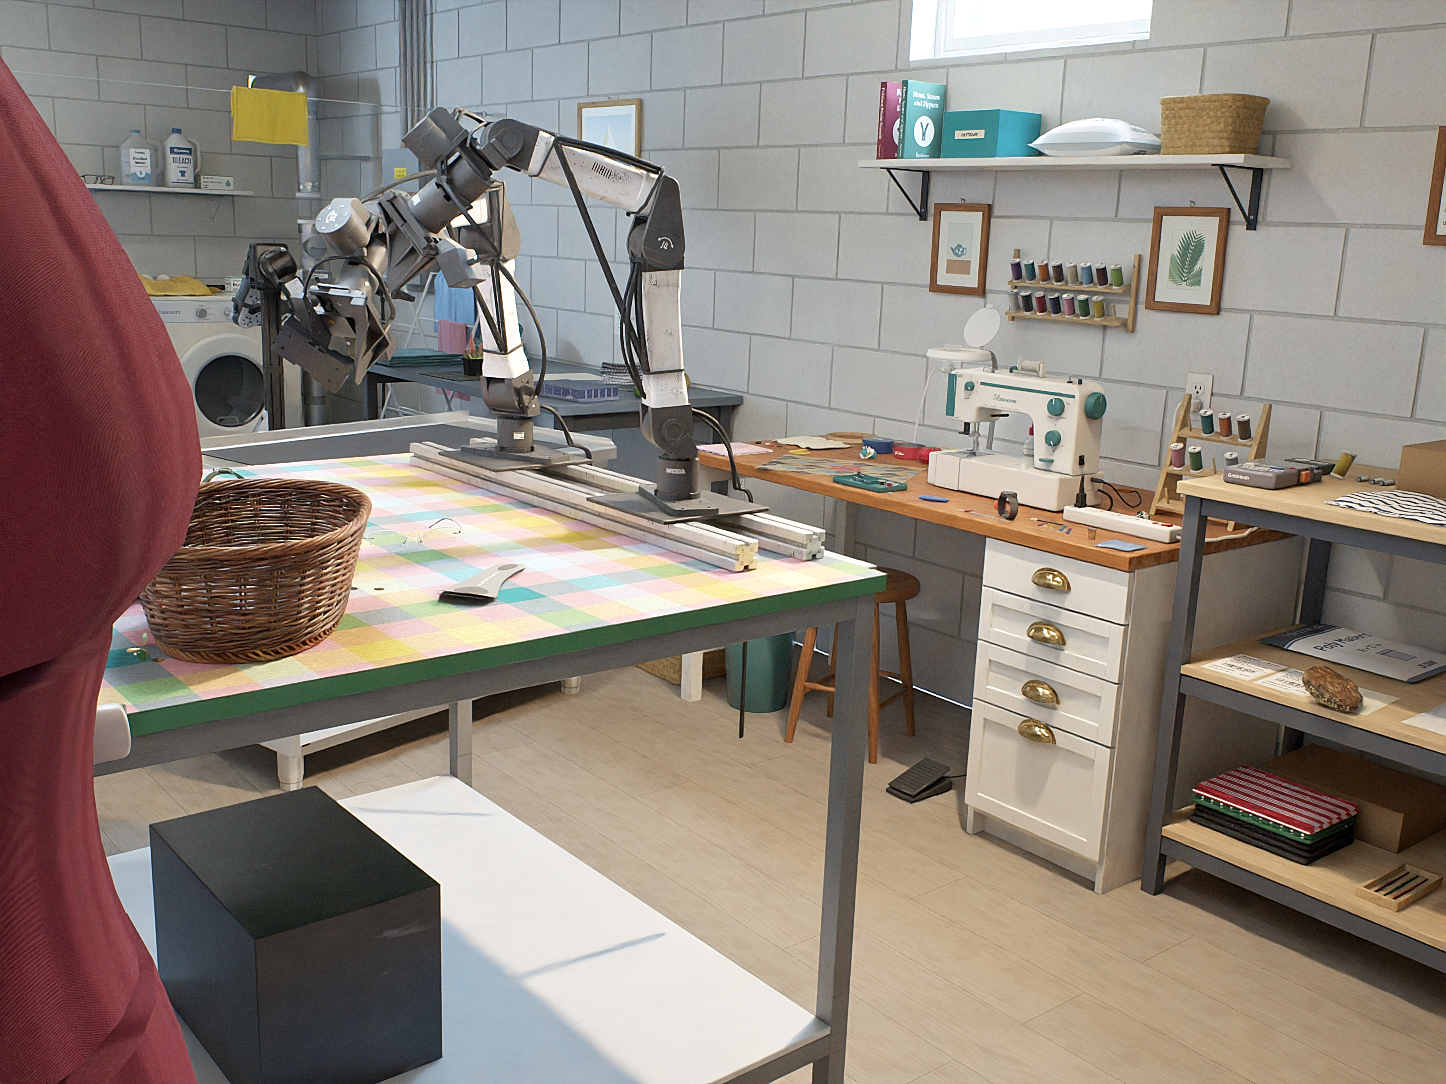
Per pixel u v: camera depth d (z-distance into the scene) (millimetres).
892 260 4105
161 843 1939
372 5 6503
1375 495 2620
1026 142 3583
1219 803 2887
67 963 448
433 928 1842
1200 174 3296
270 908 1753
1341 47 3002
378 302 6819
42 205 368
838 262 4288
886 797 3405
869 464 3710
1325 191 3066
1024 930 2778
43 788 436
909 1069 2301
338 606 1498
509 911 2304
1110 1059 2351
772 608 1747
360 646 1472
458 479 2413
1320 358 3119
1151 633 2860
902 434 4156
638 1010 2030
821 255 4338
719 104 4637
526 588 1728
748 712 3963
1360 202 3009
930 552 4123
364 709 1417
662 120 4887
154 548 435
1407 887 2662
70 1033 440
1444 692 2717
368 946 1783
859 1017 2447
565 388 4396
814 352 4415
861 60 4109
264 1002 1703
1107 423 3583
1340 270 3062
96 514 398
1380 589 3073
